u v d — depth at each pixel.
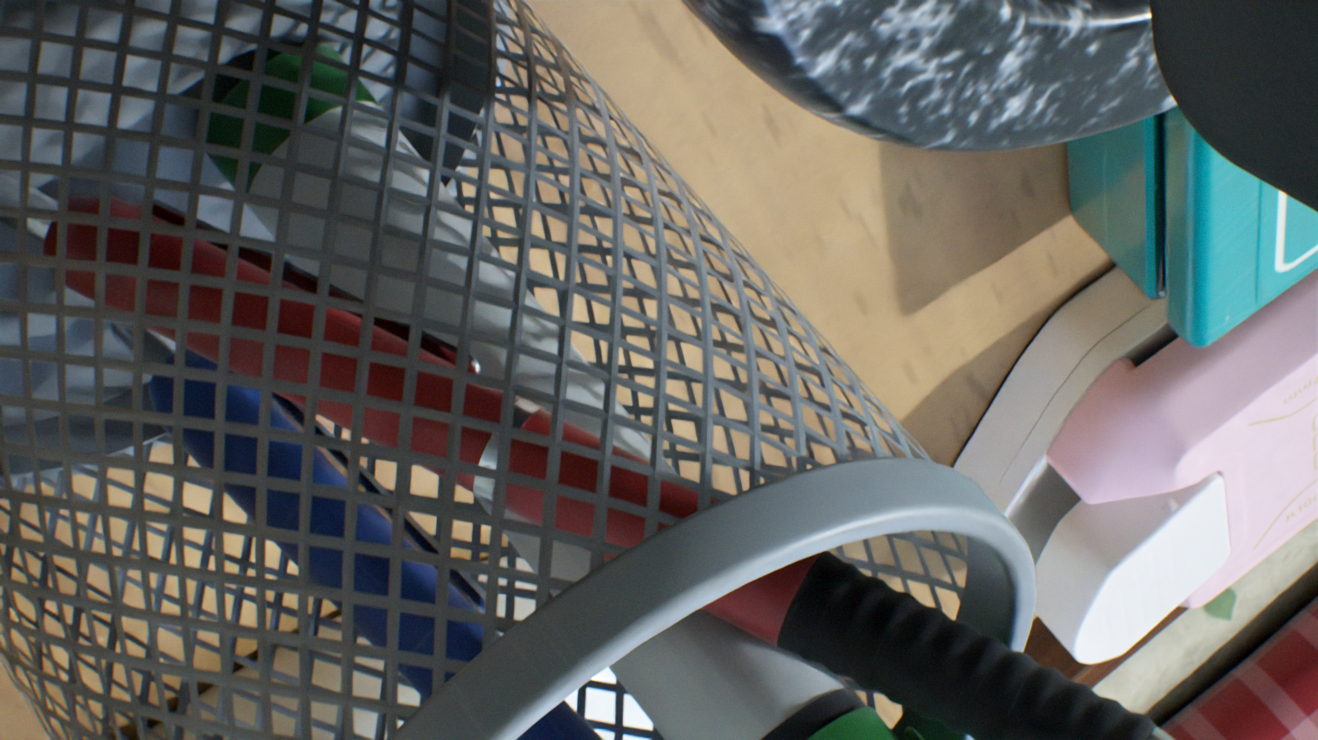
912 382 0.496
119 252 0.323
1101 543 0.507
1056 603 0.514
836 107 0.282
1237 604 1.523
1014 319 0.501
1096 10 0.299
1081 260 0.501
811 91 0.278
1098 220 0.474
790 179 0.433
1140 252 0.467
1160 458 0.498
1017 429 0.513
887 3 0.274
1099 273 0.508
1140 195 0.454
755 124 0.418
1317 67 0.145
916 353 0.490
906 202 0.456
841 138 0.433
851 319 0.470
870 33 0.276
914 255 0.468
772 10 0.265
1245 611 1.531
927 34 0.282
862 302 0.468
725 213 0.429
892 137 0.291
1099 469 0.503
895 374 0.490
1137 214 0.459
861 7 0.272
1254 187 0.444
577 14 0.378
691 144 0.412
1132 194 0.456
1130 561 0.506
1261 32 0.147
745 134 0.418
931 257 0.471
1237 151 0.153
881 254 0.462
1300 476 0.533
